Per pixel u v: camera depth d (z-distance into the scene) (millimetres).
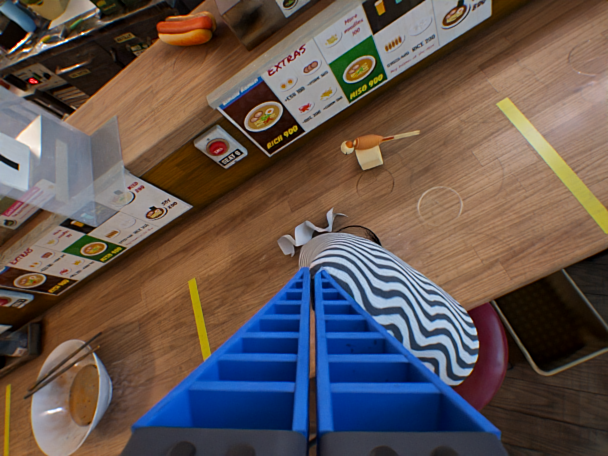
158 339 694
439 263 504
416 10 504
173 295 712
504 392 1144
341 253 198
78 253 727
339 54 527
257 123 590
